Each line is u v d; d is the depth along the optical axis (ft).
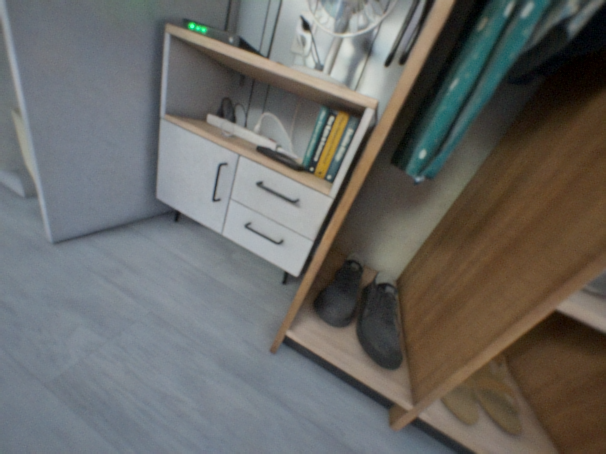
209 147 2.038
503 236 1.402
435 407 1.478
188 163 2.185
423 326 1.760
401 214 2.563
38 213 2.117
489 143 2.080
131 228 2.395
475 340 1.221
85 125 1.708
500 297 1.201
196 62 2.145
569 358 1.702
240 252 2.714
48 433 1.015
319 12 2.232
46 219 1.769
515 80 1.772
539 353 1.912
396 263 2.774
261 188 1.986
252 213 2.110
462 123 0.878
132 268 1.955
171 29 1.795
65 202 1.822
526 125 1.750
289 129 2.724
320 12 2.229
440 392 1.318
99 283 1.726
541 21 1.042
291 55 2.449
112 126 1.877
